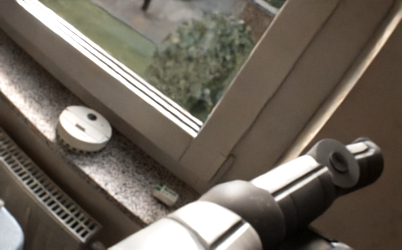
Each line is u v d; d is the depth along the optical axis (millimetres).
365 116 418
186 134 646
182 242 54
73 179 642
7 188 577
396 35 371
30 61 739
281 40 534
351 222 468
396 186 427
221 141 626
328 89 549
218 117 613
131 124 684
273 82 560
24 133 661
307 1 499
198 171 662
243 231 61
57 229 546
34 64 739
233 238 58
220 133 621
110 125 723
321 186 81
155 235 56
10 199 591
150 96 672
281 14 521
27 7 706
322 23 503
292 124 590
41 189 574
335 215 474
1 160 558
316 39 531
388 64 387
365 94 410
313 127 500
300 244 77
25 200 559
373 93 405
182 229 58
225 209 65
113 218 634
